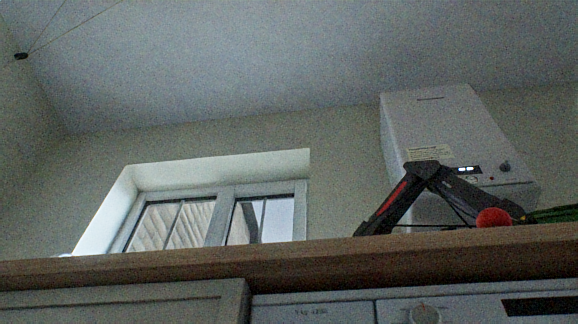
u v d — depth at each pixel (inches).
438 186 39.83
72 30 84.23
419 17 79.91
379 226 41.13
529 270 27.37
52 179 84.88
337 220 63.70
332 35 82.76
